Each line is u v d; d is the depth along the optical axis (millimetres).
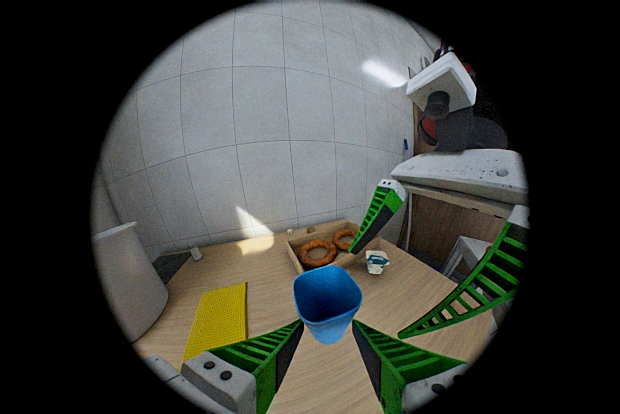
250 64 265
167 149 273
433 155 69
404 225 1050
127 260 93
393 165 722
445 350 71
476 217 423
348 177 622
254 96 334
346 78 407
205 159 358
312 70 351
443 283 183
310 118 447
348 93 445
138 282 105
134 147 193
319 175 561
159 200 316
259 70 290
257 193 489
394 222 961
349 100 462
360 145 579
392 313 167
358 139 562
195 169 353
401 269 269
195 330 130
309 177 548
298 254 358
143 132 195
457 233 566
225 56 212
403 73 470
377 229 127
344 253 371
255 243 482
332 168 571
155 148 246
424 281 210
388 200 115
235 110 332
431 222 788
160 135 239
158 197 311
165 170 296
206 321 154
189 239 425
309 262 312
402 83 503
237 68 256
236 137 376
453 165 50
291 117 420
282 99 376
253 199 491
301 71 341
